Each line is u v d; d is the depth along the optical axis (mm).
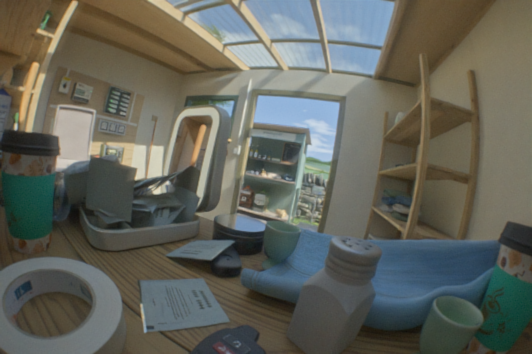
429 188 1324
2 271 57
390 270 255
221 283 214
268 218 4369
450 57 916
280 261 267
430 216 1216
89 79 1510
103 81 1682
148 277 186
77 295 112
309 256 311
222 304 176
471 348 76
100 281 121
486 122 605
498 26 303
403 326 128
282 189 4454
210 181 379
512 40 246
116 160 261
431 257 220
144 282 173
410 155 1801
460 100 869
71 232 207
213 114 345
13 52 284
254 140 4688
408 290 215
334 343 107
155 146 2713
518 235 70
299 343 129
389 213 1531
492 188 548
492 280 92
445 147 1108
